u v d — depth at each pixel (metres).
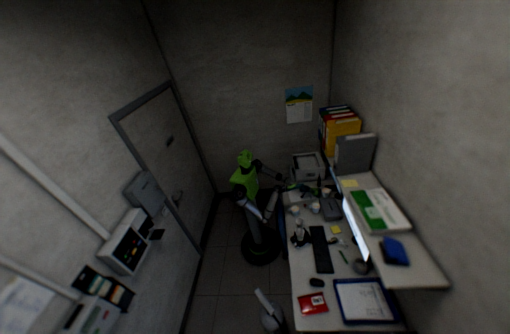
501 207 0.604
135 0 1.774
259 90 2.325
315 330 1.262
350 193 1.250
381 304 1.293
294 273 1.563
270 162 2.983
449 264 0.826
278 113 2.493
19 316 0.819
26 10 0.956
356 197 1.209
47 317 0.913
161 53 2.109
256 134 2.693
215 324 1.971
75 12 1.202
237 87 2.313
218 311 2.059
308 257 1.648
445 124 0.774
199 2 1.844
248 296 2.128
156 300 1.639
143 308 1.491
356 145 1.300
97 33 1.341
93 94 1.264
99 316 1.046
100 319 1.050
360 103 1.522
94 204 1.194
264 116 2.525
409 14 0.905
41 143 0.960
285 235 1.837
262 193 3.381
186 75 2.253
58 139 1.036
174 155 2.161
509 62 0.545
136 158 1.571
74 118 1.129
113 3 1.512
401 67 0.999
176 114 2.298
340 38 1.799
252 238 2.543
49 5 1.060
